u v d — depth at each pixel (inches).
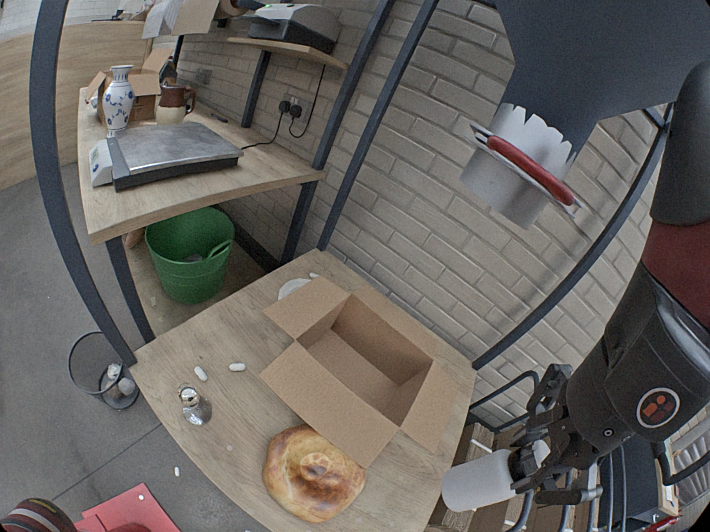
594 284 20.23
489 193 8.91
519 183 8.01
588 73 4.30
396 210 32.41
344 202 33.24
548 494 3.18
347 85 26.38
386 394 22.92
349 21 24.54
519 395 30.50
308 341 21.85
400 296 37.03
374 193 33.26
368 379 23.68
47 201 4.93
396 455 18.09
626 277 17.04
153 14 25.71
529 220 8.81
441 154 26.66
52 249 32.45
